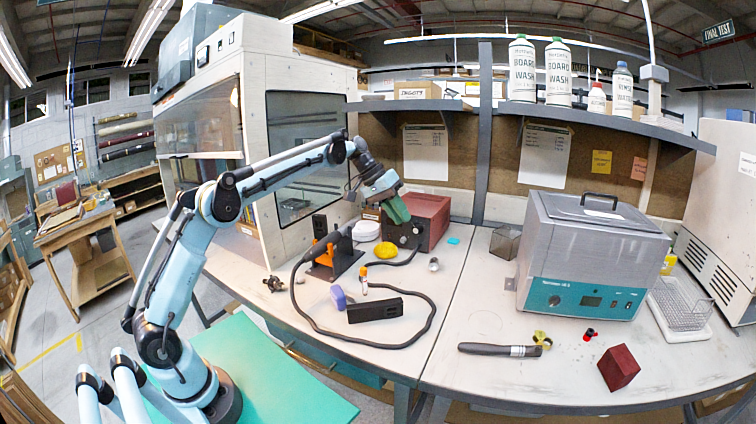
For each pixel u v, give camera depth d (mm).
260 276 641
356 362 412
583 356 332
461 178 1021
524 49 587
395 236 802
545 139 822
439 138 1009
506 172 931
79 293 1009
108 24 1598
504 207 940
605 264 367
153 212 3573
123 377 72
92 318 985
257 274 649
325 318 505
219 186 297
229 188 300
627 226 345
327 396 383
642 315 368
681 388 142
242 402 331
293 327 473
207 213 298
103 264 1538
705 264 332
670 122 413
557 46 538
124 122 3062
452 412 797
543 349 357
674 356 217
